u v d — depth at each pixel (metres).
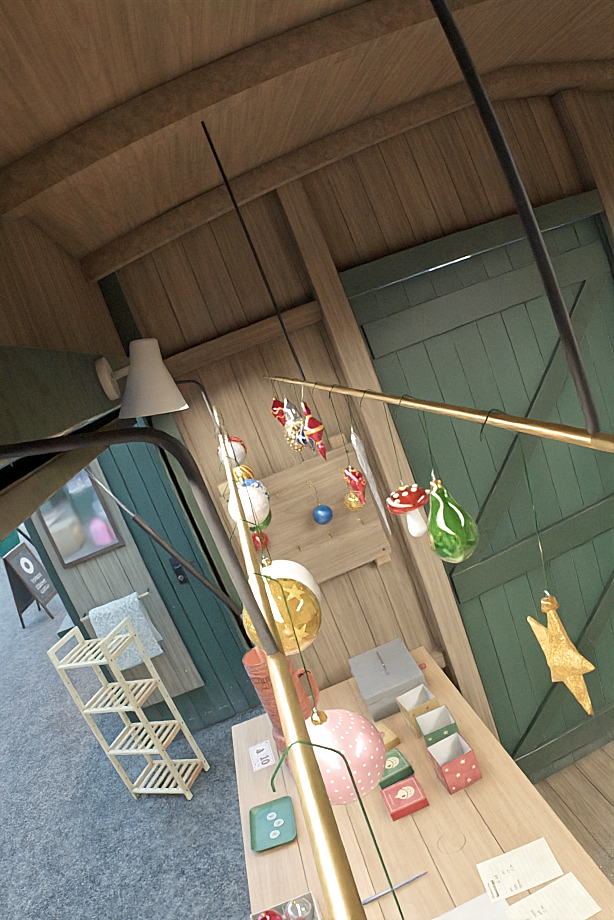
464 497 2.002
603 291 1.982
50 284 1.002
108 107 0.763
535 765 2.191
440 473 1.977
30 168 0.764
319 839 0.137
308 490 1.862
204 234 1.763
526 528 2.055
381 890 1.110
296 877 1.221
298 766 0.168
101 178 1.011
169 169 1.160
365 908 1.079
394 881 1.122
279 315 1.006
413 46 1.085
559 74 1.552
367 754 0.336
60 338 0.938
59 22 0.520
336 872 0.125
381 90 1.298
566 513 2.073
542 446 2.024
